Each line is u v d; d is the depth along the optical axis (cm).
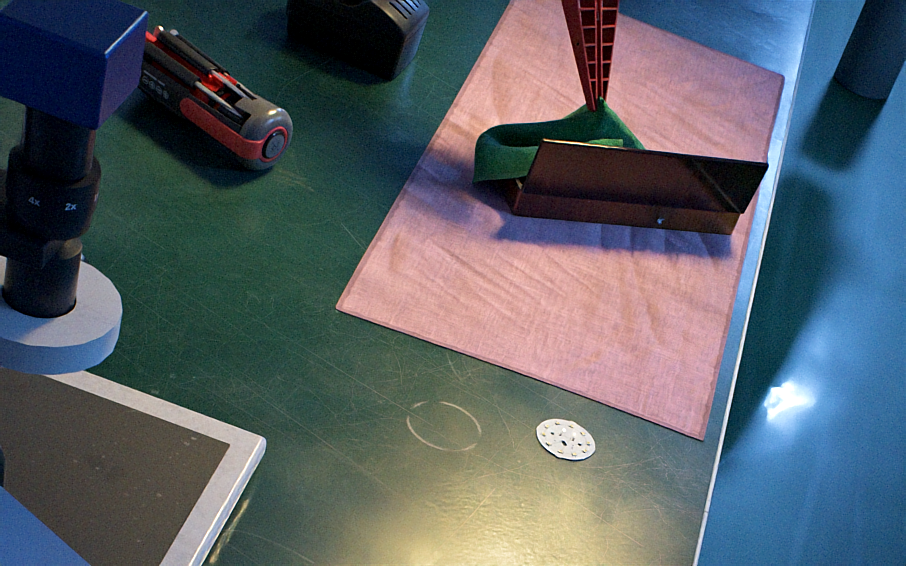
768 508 263.3
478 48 177.1
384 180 153.5
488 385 136.1
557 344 142.7
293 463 122.7
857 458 279.9
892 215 345.1
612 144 156.9
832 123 367.7
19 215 95.2
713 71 189.2
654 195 157.5
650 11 196.0
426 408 131.7
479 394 134.9
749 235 165.3
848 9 416.1
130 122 148.3
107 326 100.7
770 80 191.8
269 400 126.9
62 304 99.7
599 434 135.7
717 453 138.4
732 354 149.5
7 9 87.6
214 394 125.6
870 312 314.9
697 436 139.1
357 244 144.9
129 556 108.1
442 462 127.6
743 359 291.2
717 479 264.8
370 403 130.1
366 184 152.1
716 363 147.6
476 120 165.9
